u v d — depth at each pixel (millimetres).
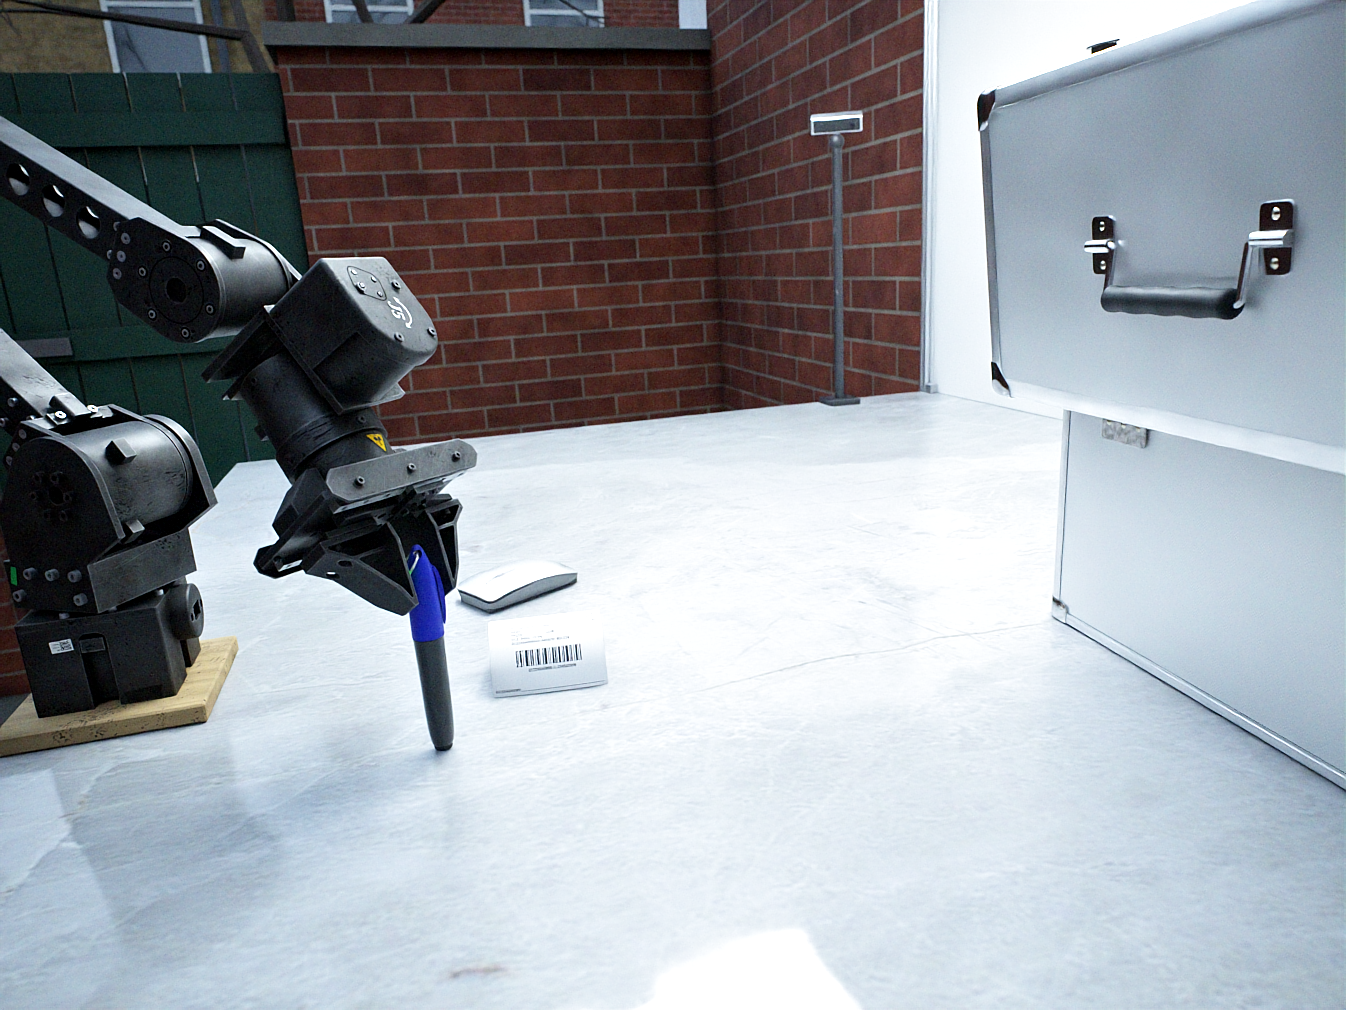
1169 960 365
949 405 1656
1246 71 394
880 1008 350
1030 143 552
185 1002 372
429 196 2810
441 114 2766
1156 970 360
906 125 1912
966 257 1658
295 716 612
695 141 3015
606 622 743
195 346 2775
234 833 485
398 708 615
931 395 1778
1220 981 353
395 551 511
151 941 408
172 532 640
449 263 2873
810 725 563
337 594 845
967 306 1674
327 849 467
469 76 2765
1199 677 558
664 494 1140
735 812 479
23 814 514
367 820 490
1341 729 465
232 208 2740
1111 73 474
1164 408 486
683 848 452
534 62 2810
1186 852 428
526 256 2938
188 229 553
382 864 453
